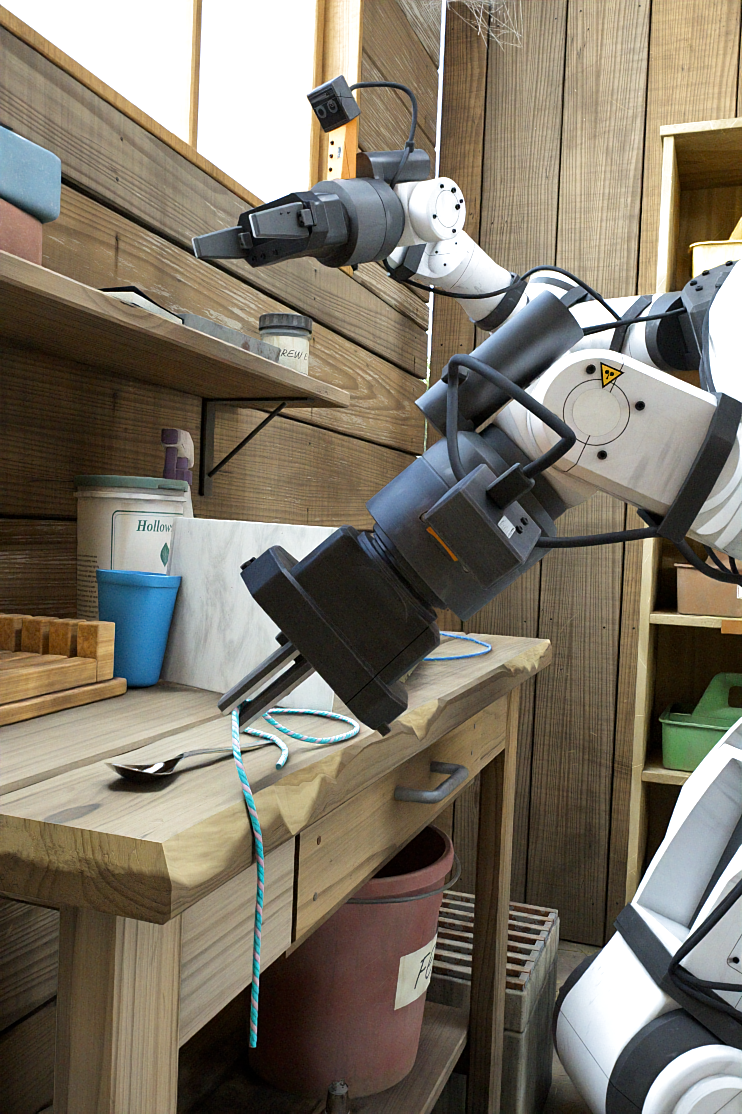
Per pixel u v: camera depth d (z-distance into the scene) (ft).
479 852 4.338
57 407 3.637
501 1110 4.689
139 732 2.128
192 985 1.757
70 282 2.716
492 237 7.809
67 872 1.462
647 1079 2.326
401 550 1.607
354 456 6.545
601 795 7.560
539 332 1.651
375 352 6.885
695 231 7.210
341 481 6.347
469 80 7.857
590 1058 2.499
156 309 3.186
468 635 4.499
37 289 2.593
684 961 2.422
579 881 7.631
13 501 3.438
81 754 1.906
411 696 2.748
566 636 7.639
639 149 7.386
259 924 1.635
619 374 1.515
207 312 4.630
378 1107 3.767
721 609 6.301
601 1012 2.548
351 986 3.739
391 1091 3.879
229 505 4.933
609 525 7.507
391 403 7.199
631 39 7.395
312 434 5.869
